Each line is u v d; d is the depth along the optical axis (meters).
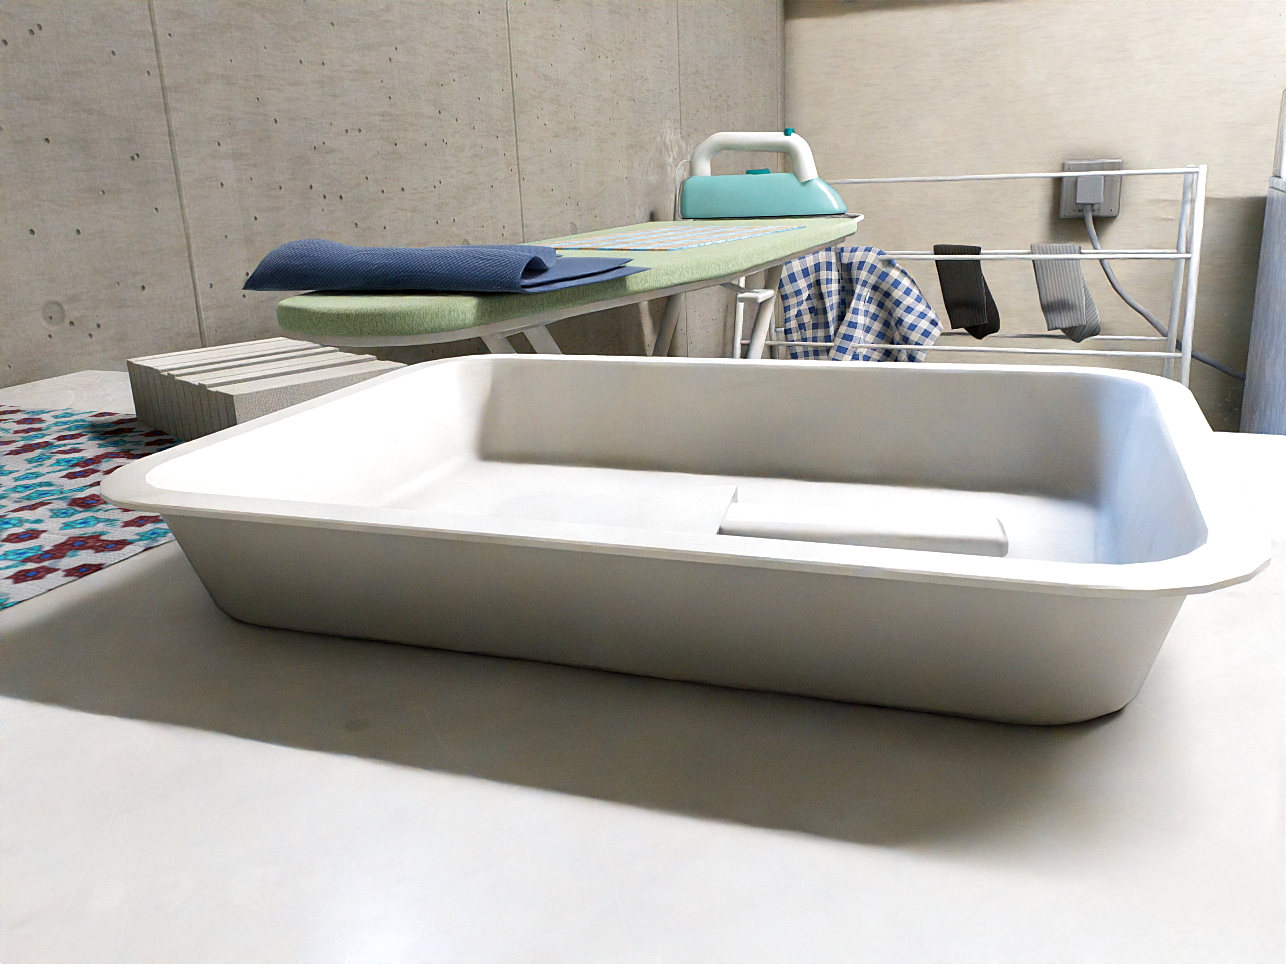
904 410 0.463
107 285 0.922
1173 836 0.226
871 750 0.263
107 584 0.393
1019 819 0.234
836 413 0.473
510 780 0.257
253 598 0.340
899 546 0.367
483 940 0.204
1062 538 0.386
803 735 0.271
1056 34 2.321
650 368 0.502
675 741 0.271
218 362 0.622
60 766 0.272
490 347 1.121
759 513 0.387
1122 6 2.258
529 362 0.523
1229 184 2.267
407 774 0.261
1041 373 0.444
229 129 1.031
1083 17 2.292
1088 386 0.436
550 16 1.560
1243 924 0.200
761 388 0.484
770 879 0.218
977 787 0.246
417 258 0.896
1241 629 0.318
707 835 0.233
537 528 0.279
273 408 0.542
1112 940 0.197
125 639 0.345
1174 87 2.259
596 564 0.286
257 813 0.248
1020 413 0.447
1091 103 2.330
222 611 0.364
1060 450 0.441
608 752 0.267
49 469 0.553
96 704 0.303
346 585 0.322
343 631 0.334
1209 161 2.270
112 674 0.321
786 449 0.481
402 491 0.473
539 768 0.261
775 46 2.497
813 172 1.764
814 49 2.533
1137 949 0.195
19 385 0.795
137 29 0.929
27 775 0.268
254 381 0.564
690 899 0.213
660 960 0.197
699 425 0.495
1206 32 2.210
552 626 0.303
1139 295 2.395
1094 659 0.254
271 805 0.251
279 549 0.324
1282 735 0.262
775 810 0.240
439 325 0.846
